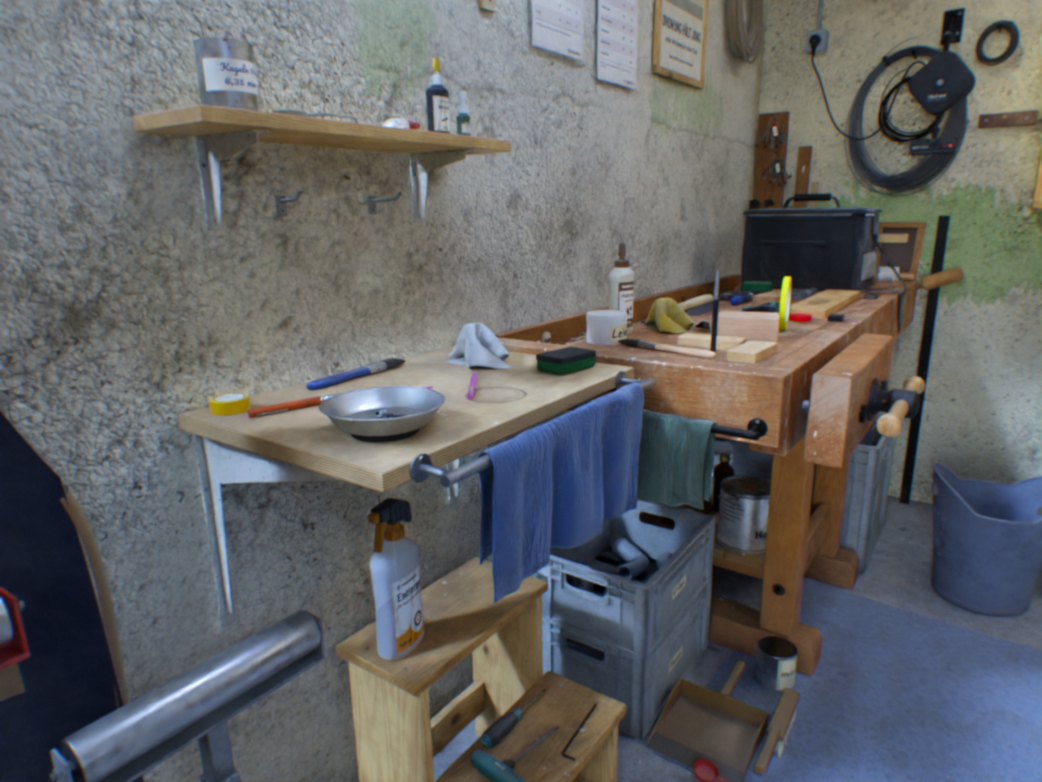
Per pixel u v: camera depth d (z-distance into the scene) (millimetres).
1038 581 2092
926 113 2386
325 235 1099
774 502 1647
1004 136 2275
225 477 953
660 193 2077
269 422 891
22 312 773
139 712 656
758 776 1389
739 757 1432
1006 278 2355
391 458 753
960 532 1904
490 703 1465
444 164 1192
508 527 792
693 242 2337
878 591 2052
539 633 1346
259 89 970
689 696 1605
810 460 1132
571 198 1678
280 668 770
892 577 2128
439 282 1333
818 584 2088
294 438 825
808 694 1619
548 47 1497
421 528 1386
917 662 1726
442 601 1275
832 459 1111
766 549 1685
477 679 1470
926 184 2430
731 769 1399
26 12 742
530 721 1249
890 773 1391
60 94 776
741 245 2747
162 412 919
